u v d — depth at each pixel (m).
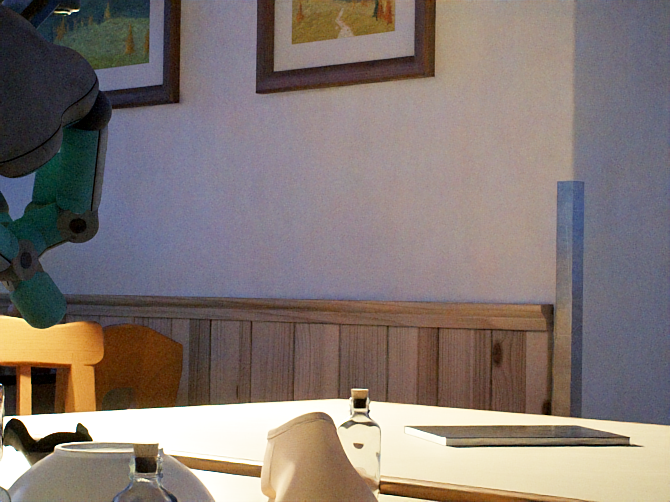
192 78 3.825
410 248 3.345
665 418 3.291
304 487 1.277
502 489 1.495
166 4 3.856
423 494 1.528
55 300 0.919
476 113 3.236
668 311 3.302
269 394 3.594
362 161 3.444
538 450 1.871
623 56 3.192
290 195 3.590
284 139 3.608
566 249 3.075
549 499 1.434
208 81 3.786
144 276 3.925
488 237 3.206
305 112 3.565
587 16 3.108
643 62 3.242
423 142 3.329
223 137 3.745
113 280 4.006
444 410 2.473
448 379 3.246
